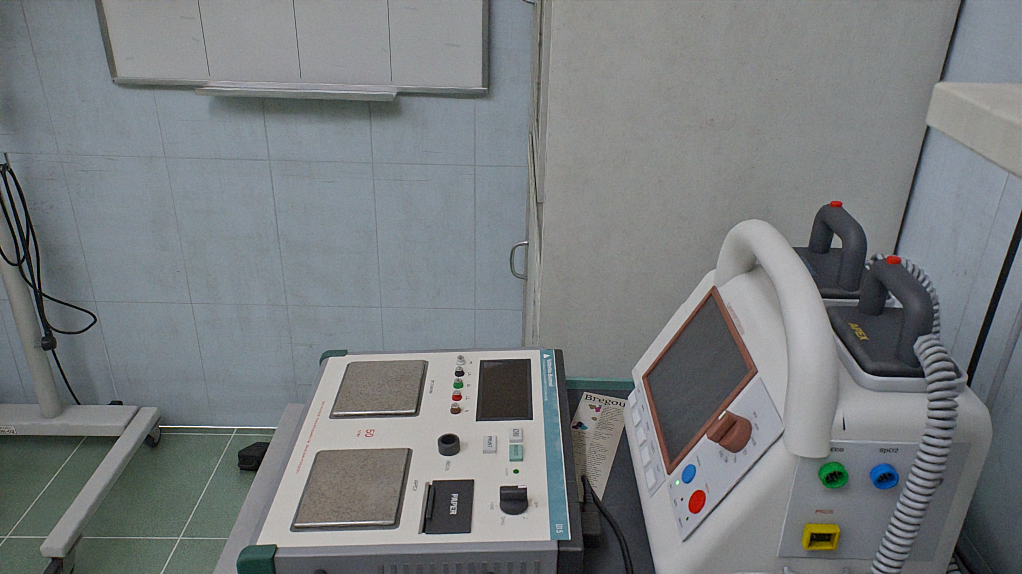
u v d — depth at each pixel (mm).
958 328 895
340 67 1843
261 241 2058
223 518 1990
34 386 2092
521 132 1929
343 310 2147
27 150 1953
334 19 1796
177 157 1960
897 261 659
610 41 911
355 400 869
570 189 990
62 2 1801
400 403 861
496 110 1905
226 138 1937
